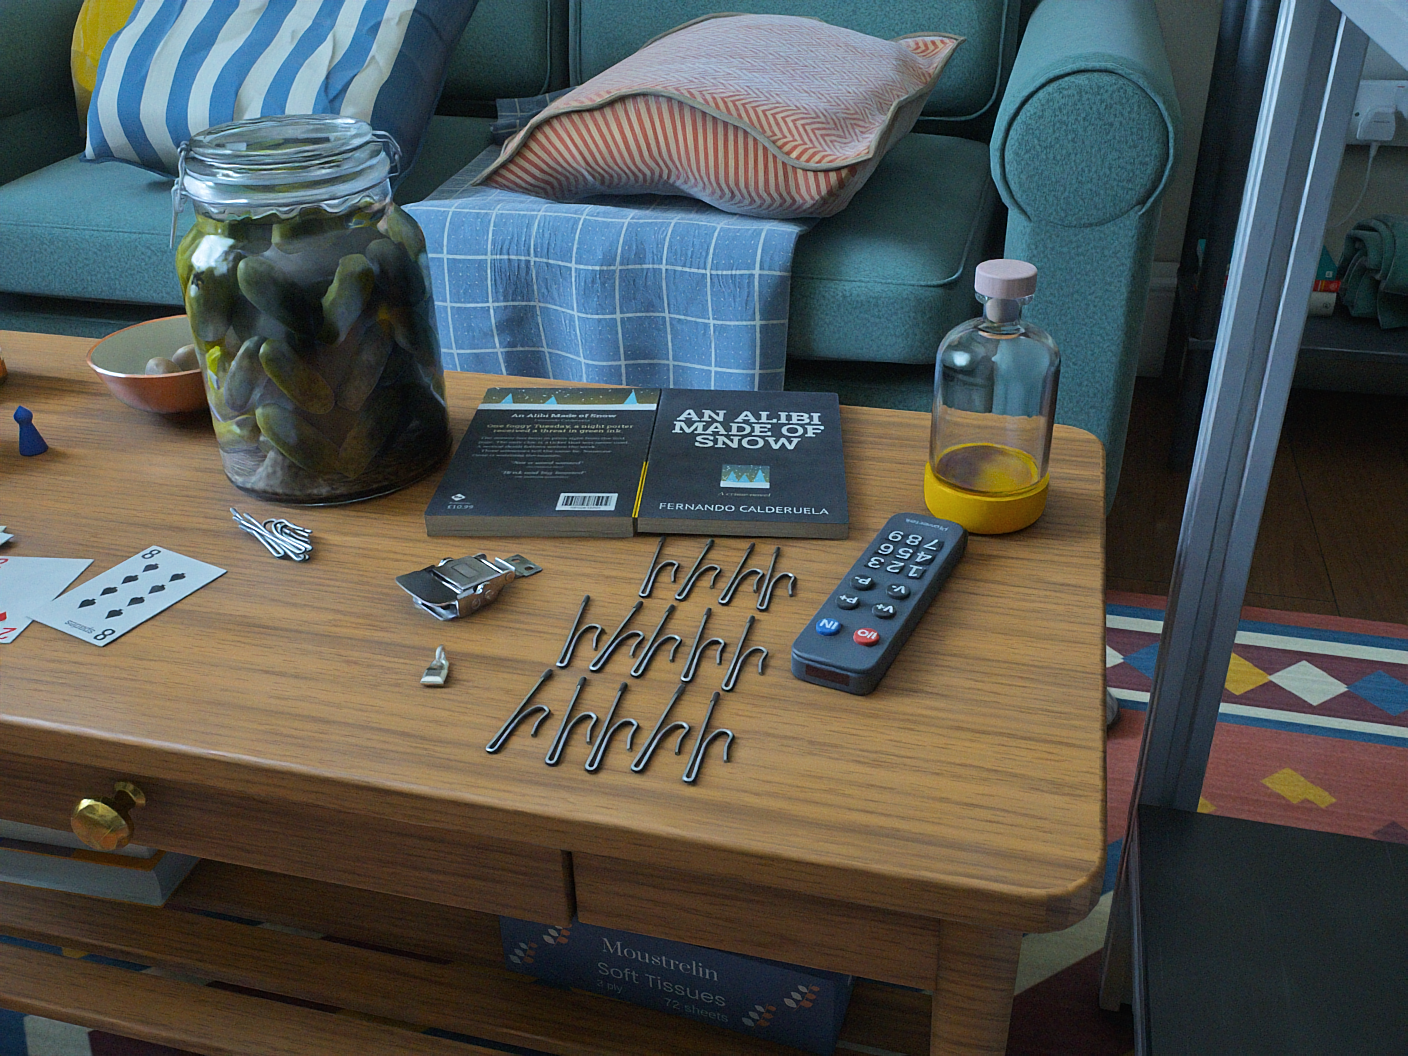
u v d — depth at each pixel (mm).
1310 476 1794
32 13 1736
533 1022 835
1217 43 1801
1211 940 779
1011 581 731
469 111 1890
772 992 794
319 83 1400
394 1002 851
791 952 626
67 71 1779
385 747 613
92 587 742
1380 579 1557
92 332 1612
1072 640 679
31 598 735
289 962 883
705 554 762
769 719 625
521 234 1336
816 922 612
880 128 1238
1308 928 786
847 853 545
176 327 997
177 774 625
